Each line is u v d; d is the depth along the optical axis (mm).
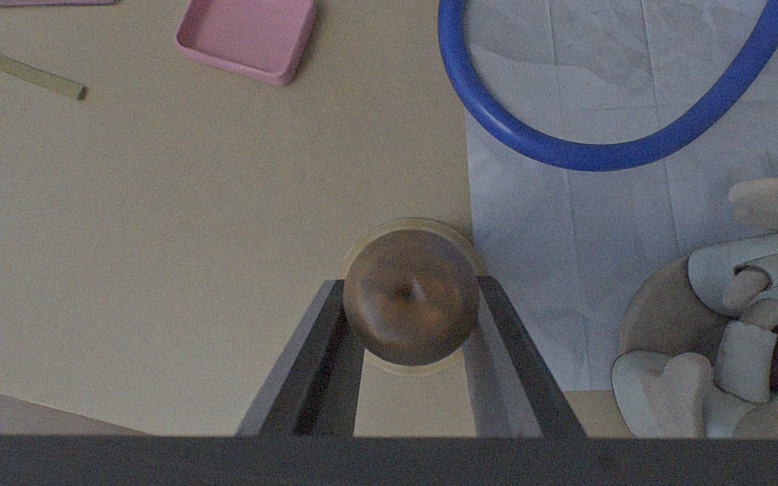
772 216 146
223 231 214
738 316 175
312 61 227
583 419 192
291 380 57
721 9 218
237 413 200
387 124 219
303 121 222
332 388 62
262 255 211
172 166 221
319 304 82
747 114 209
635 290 198
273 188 217
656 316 188
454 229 208
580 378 193
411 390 197
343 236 211
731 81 198
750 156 206
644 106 212
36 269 216
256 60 225
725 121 209
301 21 228
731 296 135
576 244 203
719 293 172
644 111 212
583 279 200
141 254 215
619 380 176
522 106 216
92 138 226
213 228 215
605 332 196
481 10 225
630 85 214
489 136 214
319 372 60
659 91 213
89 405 204
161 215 217
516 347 62
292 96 224
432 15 228
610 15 221
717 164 206
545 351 196
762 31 203
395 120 219
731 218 201
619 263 201
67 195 222
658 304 189
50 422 971
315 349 65
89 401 204
